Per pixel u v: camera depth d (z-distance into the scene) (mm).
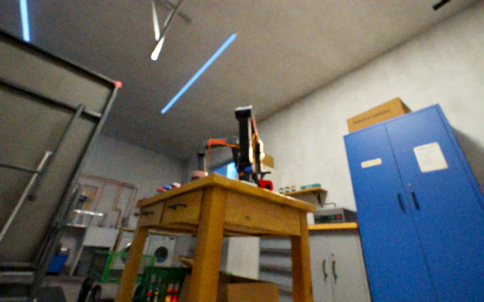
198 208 855
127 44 2922
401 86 2424
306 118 3369
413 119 1811
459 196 1435
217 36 2713
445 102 2053
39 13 2612
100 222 4790
